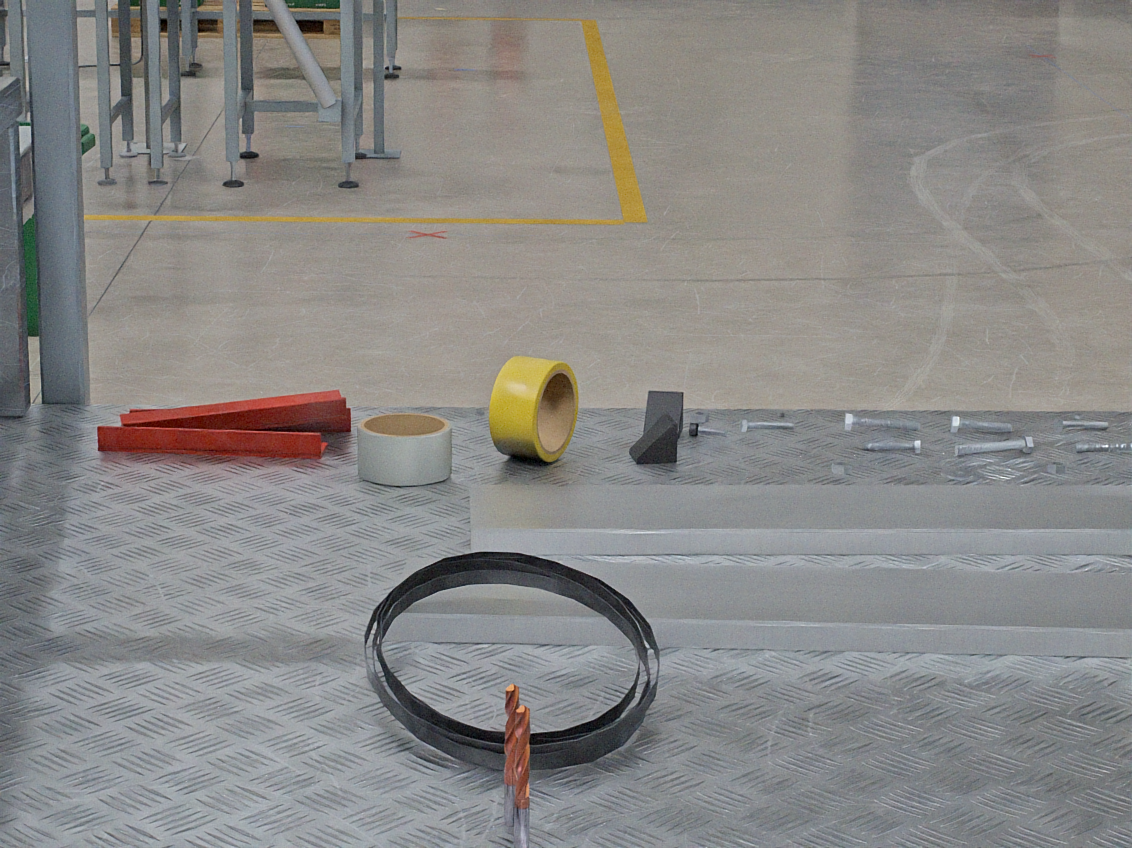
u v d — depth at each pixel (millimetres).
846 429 2756
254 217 9113
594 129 10972
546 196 9554
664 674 2076
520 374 2597
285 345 7396
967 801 1849
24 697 2011
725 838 1785
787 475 2597
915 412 2827
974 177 10036
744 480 2579
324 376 7078
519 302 7941
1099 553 2374
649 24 14286
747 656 2117
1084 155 10534
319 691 2031
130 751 1914
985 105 11734
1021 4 15401
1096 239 8954
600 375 7128
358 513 2461
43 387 2821
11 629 2153
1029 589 2251
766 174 10036
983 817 1824
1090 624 2134
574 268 8405
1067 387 7075
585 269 8393
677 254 8629
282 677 2058
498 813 1819
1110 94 12097
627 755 1920
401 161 10194
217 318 7692
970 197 9648
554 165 10157
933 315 7853
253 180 9773
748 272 8384
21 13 9492
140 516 2444
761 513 2423
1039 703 2028
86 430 2716
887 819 1818
